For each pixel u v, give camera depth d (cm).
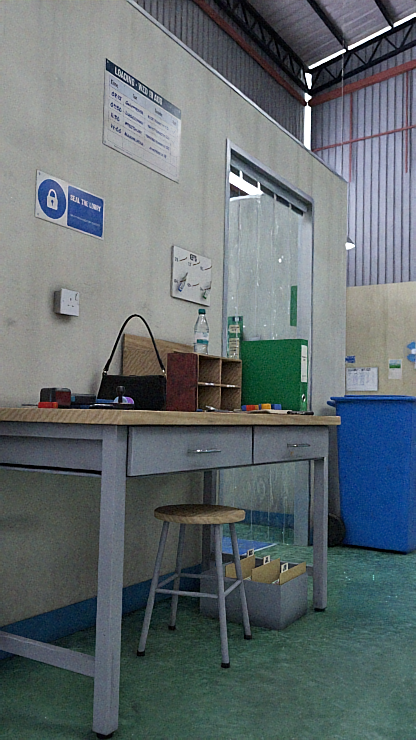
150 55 280.7
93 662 164.6
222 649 208.8
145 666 207.3
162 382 235.7
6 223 215.1
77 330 241.6
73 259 240.4
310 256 415.9
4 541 212.6
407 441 387.0
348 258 1330.6
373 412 397.1
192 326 304.1
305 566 268.5
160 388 235.7
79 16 245.2
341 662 214.6
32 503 222.6
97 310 250.7
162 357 250.5
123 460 166.4
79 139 244.0
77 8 244.4
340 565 355.3
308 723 171.5
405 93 1289.6
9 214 216.2
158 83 285.1
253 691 190.4
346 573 337.3
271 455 230.5
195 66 309.4
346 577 328.9
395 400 389.3
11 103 217.8
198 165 310.3
